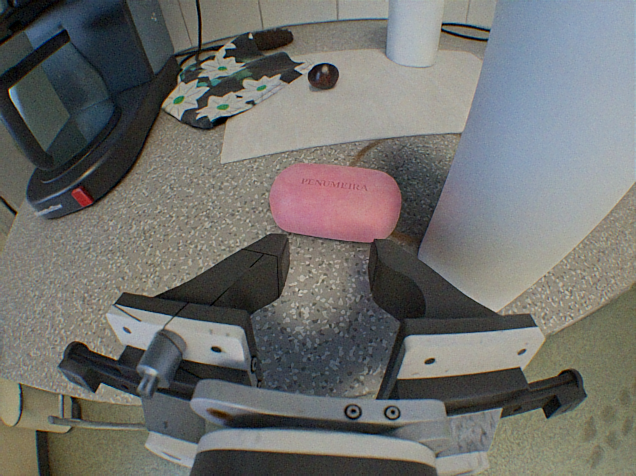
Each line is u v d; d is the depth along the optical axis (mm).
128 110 261
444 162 232
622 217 188
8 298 177
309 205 173
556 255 88
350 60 349
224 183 232
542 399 60
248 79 321
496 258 104
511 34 54
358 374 147
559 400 57
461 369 65
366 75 321
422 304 93
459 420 59
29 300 176
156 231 210
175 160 257
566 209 68
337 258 188
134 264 194
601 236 179
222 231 205
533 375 853
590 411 696
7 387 516
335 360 152
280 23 467
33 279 190
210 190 229
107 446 753
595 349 843
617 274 157
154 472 720
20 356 144
